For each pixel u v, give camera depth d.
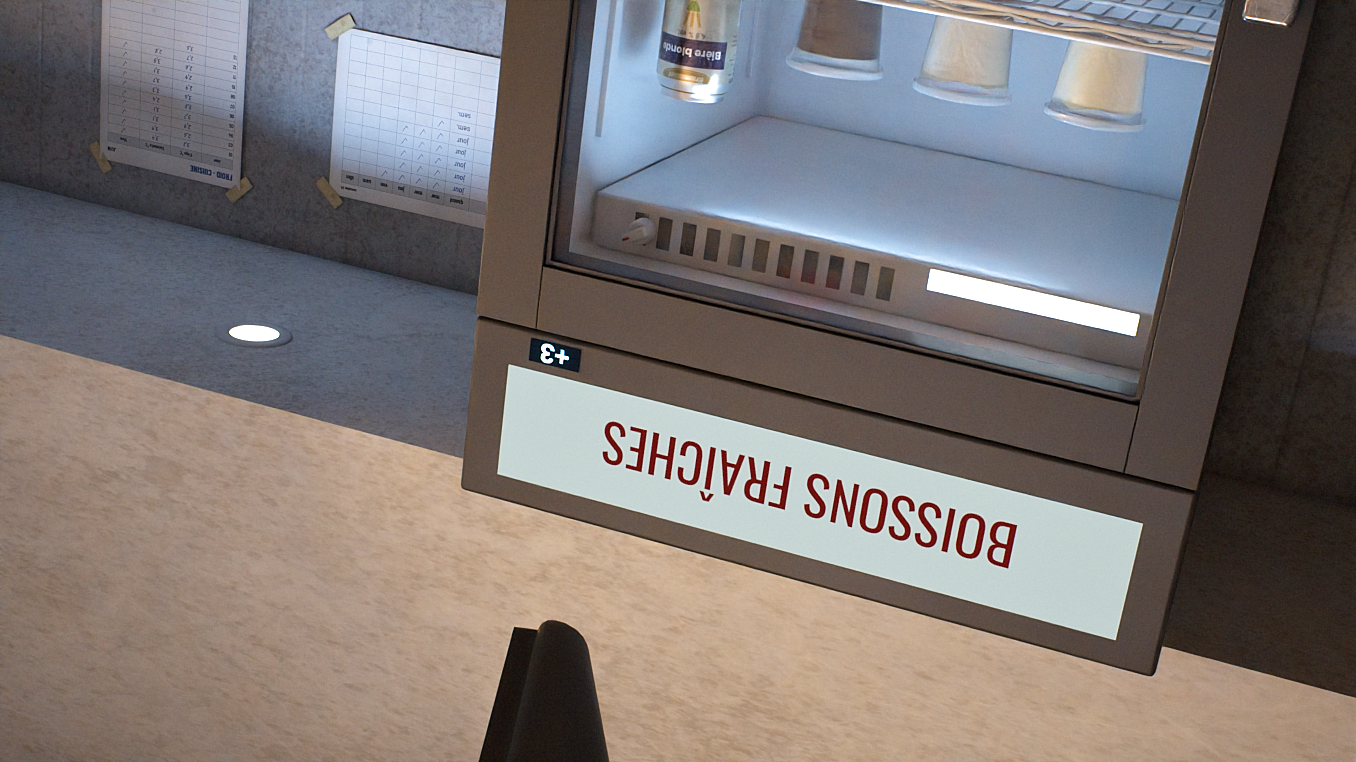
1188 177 1.290
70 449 1.908
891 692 1.679
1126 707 1.608
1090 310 1.456
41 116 2.372
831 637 1.683
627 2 1.542
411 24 2.164
